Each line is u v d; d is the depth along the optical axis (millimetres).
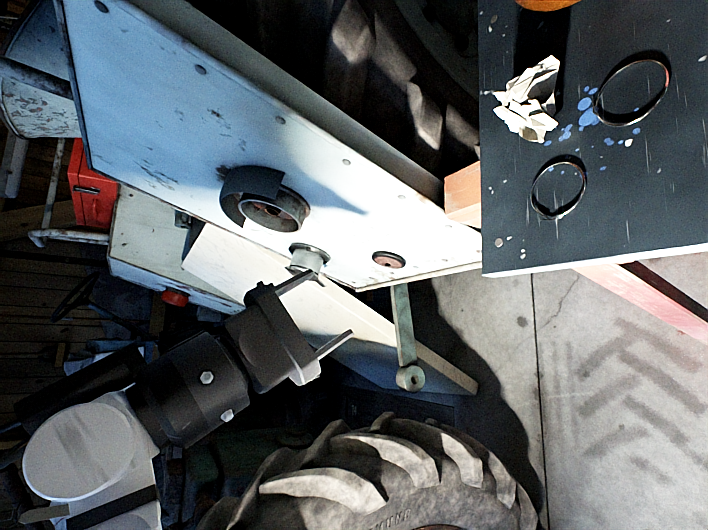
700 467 838
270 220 632
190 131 481
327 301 1143
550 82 332
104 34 363
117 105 469
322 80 491
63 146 1707
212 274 1370
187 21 351
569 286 1136
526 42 378
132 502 333
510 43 395
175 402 318
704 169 245
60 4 340
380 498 715
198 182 613
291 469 806
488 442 1314
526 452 1190
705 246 243
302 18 489
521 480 1193
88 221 1570
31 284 3188
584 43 326
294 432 1465
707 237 240
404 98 520
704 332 637
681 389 882
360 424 2004
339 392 2232
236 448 1380
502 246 373
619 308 1013
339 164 462
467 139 575
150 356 2477
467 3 851
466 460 858
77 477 262
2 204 3061
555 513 1093
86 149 598
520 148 369
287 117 406
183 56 363
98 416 279
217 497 1226
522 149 367
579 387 1077
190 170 581
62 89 584
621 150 290
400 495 760
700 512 829
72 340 3280
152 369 332
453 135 561
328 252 755
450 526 864
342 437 818
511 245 365
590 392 1051
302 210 575
